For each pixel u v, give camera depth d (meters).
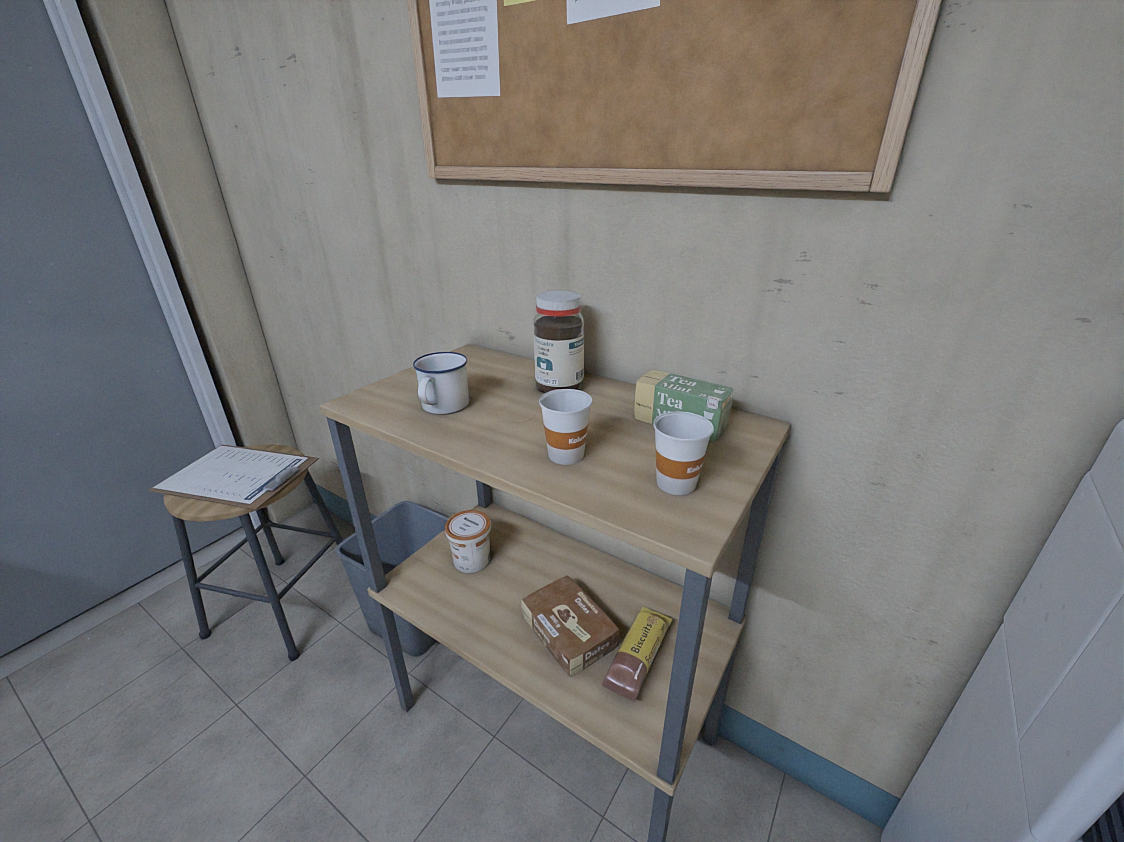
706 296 0.807
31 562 1.401
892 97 0.581
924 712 0.883
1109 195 0.528
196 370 1.576
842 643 0.920
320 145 1.170
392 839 1.028
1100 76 0.500
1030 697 0.581
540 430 0.788
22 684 1.333
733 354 0.820
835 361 0.739
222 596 1.594
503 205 0.954
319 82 1.093
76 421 1.406
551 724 1.232
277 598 1.328
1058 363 0.603
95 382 1.419
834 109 0.614
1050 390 0.617
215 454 1.413
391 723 1.237
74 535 1.466
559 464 0.703
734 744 1.188
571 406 0.721
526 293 1.006
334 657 1.399
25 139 1.197
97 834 1.039
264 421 1.764
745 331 0.794
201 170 1.430
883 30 0.563
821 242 0.689
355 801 1.089
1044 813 0.489
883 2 0.555
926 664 0.846
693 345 0.852
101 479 1.486
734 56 0.649
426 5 0.863
